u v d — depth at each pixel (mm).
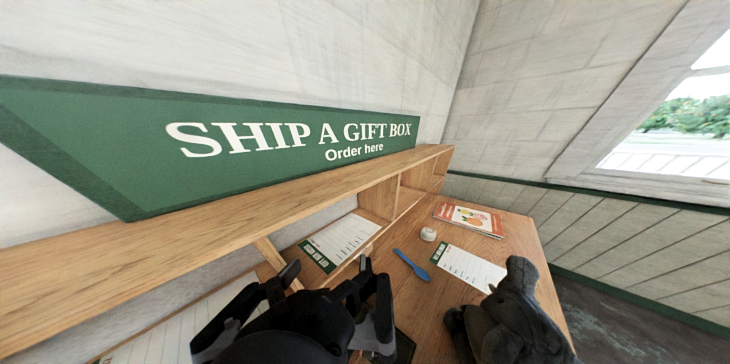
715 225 591
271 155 250
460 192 1194
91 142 134
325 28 264
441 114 900
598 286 911
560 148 760
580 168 760
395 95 490
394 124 498
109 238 144
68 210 153
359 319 330
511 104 797
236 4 183
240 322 117
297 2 224
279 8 212
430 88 659
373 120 411
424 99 656
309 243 389
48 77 125
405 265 487
